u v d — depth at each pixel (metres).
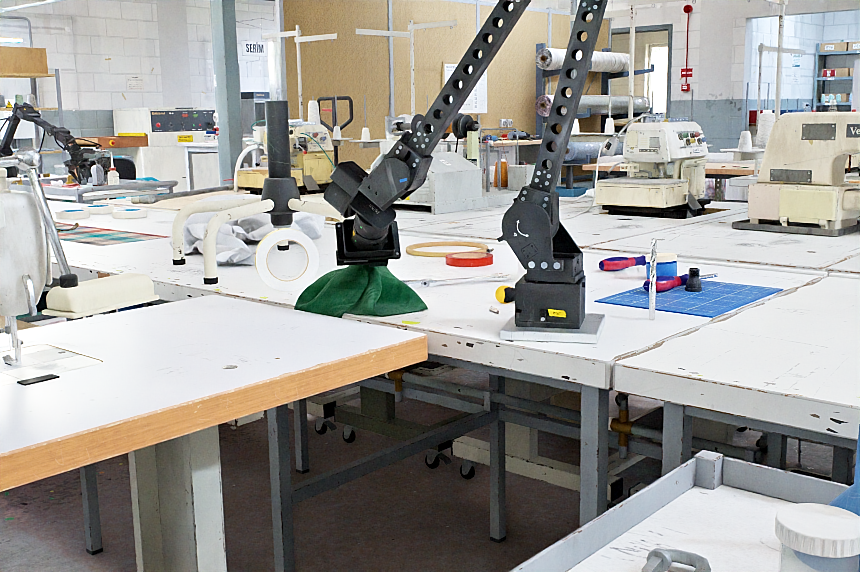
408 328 1.511
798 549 0.654
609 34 10.153
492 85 8.749
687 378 1.200
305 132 3.982
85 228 2.922
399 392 2.611
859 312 1.551
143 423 1.086
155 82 11.059
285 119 2.071
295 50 6.958
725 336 1.405
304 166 3.987
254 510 2.710
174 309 1.674
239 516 2.671
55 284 3.913
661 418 3.093
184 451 1.347
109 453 1.057
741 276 1.900
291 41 6.921
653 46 16.330
